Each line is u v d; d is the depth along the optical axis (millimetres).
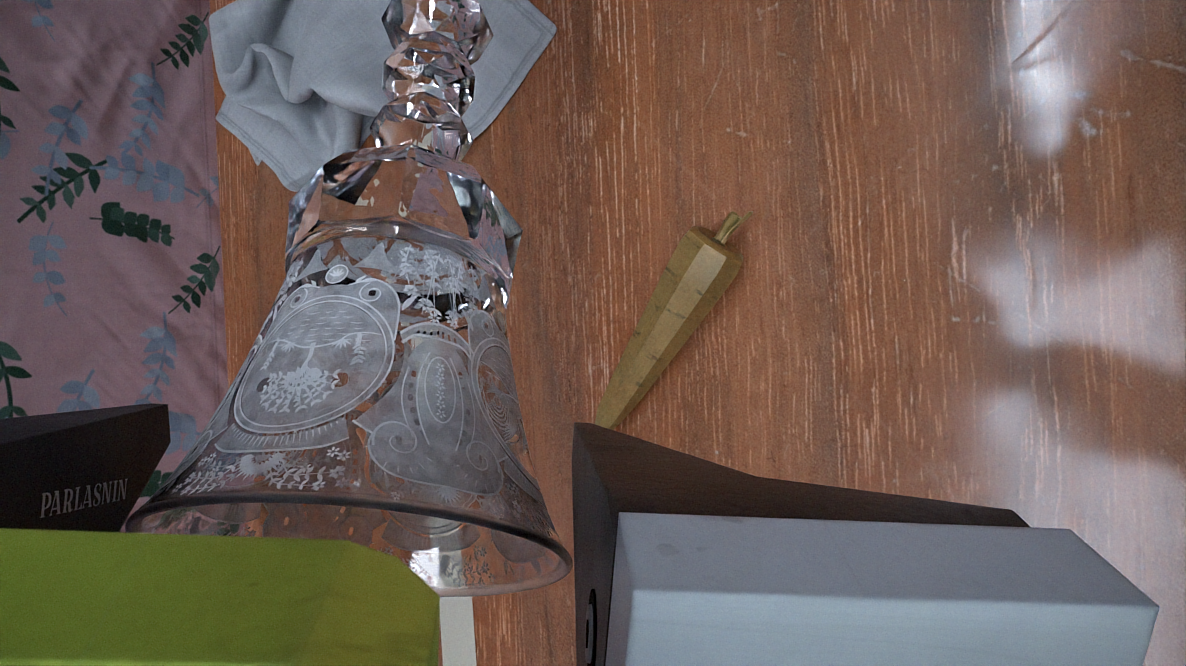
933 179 387
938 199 386
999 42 373
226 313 641
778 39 423
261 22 573
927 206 388
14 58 530
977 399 378
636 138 464
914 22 390
